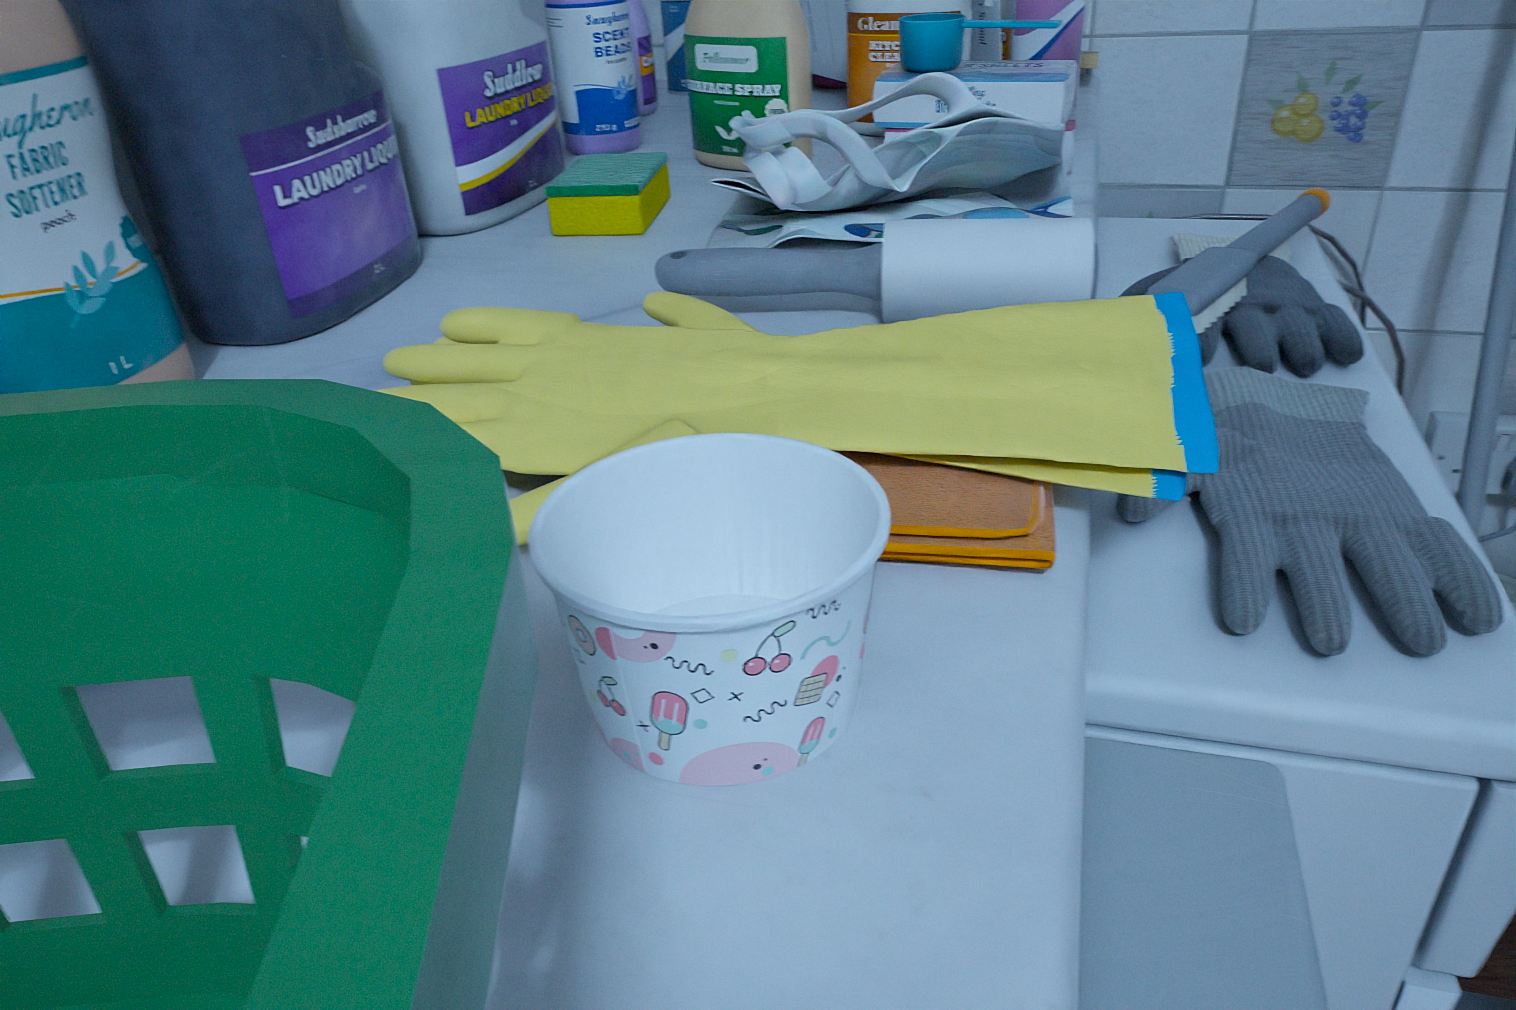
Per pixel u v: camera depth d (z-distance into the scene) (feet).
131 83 1.665
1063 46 2.934
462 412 1.355
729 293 1.818
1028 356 1.303
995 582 1.156
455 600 0.437
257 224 1.782
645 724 0.892
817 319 1.859
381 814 0.337
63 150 1.460
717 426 1.285
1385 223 3.748
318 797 0.695
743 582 1.122
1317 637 1.240
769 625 0.820
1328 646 1.230
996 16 2.926
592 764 0.951
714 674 0.839
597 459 1.263
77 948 0.746
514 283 2.120
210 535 0.659
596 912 0.814
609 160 2.508
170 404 0.621
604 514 1.034
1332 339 1.950
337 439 0.592
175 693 1.070
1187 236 2.509
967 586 1.153
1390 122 3.590
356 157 1.959
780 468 1.053
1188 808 1.082
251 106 1.716
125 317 1.575
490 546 0.472
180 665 0.686
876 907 0.804
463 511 0.499
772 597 1.120
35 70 1.406
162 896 0.747
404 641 0.413
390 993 0.283
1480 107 3.501
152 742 1.009
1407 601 1.262
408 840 0.328
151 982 0.758
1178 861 1.027
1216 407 1.753
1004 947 0.769
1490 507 4.152
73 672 0.683
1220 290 1.931
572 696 1.033
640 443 1.256
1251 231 2.232
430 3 2.191
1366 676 1.237
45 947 0.744
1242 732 1.236
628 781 0.931
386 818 0.335
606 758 0.957
